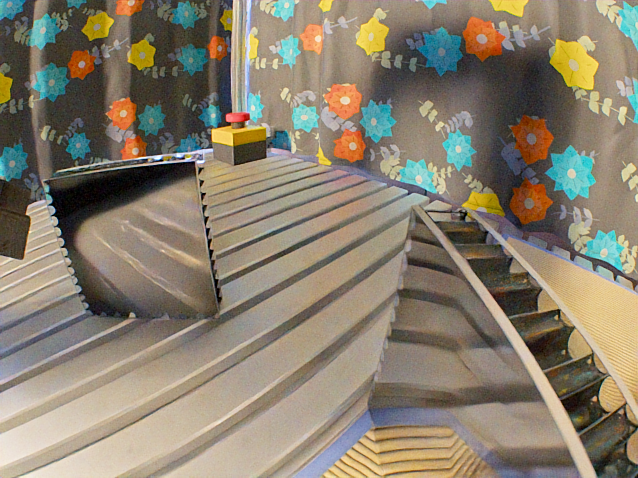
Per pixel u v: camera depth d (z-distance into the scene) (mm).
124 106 421
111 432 111
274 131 573
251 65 532
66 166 384
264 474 103
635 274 208
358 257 250
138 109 443
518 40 241
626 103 170
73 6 274
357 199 374
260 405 141
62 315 165
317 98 489
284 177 427
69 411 105
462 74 299
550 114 239
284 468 112
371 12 348
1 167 281
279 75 517
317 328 180
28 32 231
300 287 214
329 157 485
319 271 232
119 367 141
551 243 504
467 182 344
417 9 309
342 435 116
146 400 125
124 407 117
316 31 434
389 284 219
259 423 122
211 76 529
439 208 348
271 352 162
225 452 107
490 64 270
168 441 107
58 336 148
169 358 151
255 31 494
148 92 455
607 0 128
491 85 280
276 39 486
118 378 132
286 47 483
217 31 490
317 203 346
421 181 411
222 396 134
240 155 480
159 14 402
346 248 270
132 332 164
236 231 284
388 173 436
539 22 206
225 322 180
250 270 240
